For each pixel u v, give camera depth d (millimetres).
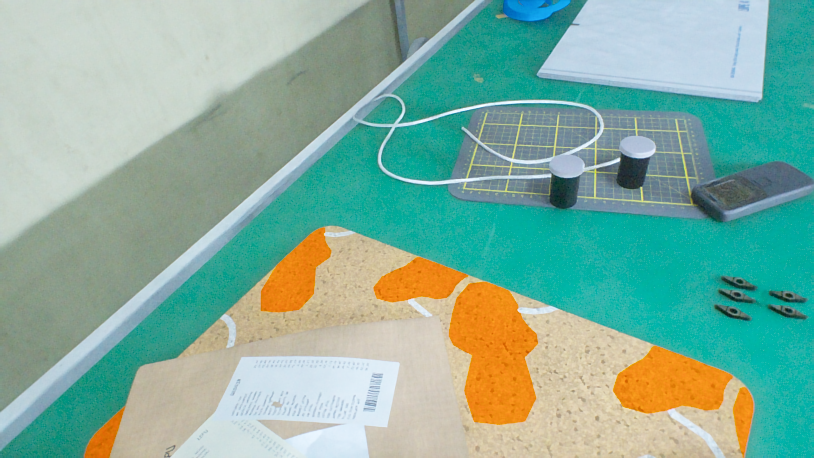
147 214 929
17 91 706
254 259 580
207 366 465
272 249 589
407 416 396
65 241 814
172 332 514
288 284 540
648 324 461
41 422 454
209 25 943
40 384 497
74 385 479
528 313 479
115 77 817
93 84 791
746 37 828
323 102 1282
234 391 435
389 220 605
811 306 457
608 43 865
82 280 854
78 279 848
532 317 475
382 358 444
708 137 658
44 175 762
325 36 1227
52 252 801
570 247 542
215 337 498
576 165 554
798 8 911
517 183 626
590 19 946
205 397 438
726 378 411
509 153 674
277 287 538
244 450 388
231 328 504
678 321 460
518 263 533
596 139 676
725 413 391
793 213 543
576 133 692
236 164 1084
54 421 453
